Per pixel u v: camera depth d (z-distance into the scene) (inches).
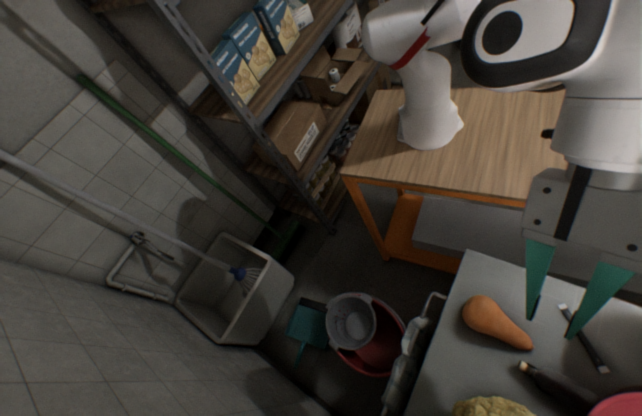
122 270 47.34
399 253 55.30
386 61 24.49
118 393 23.67
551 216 10.55
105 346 29.28
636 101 7.70
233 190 61.64
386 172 32.68
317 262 67.18
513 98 31.62
